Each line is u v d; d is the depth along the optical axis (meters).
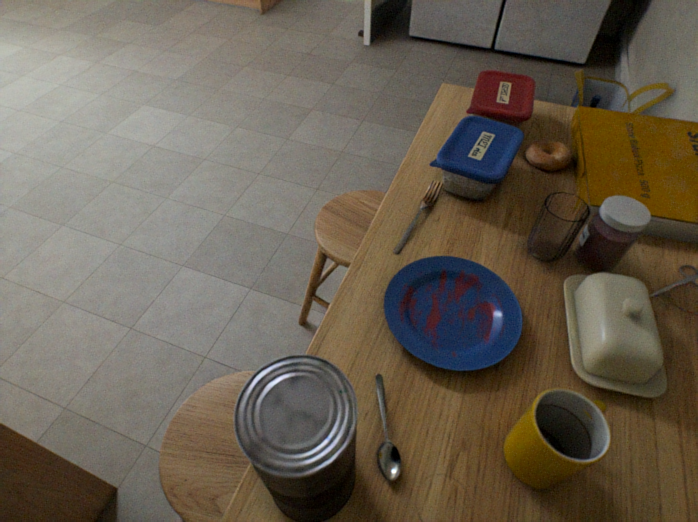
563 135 0.940
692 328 0.628
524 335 0.621
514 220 0.772
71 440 1.241
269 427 0.341
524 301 0.659
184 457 0.789
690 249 0.727
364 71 2.650
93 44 2.889
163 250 1.709
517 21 2.590
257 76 2.610
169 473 0.771
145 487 1.163
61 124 2.278
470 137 0.815
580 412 0.461
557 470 0.432
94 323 1.493
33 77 2.601
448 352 0.587
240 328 1.480
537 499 0.486
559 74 2.627
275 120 2.303
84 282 1.607
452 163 0.759
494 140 0.809
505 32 2.657
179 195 1.918
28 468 0.859
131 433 1.254
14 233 1.768
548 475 0.449
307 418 0.346
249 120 2.303
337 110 2.366
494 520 0.473
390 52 2.815
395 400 0.559
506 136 0.817
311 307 1.536
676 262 0.709
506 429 0.535
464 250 0.726
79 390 1.338
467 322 0.627
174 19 3.154
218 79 2.586
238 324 1.490
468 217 0.776
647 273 0.694
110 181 1.980
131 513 1.123
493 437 0.529
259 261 1.673
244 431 0.338
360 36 2.969
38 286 1.595
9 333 1.467
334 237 1.143
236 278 1.619
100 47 2.860
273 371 0.371
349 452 0.360
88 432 1.256
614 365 0.549
